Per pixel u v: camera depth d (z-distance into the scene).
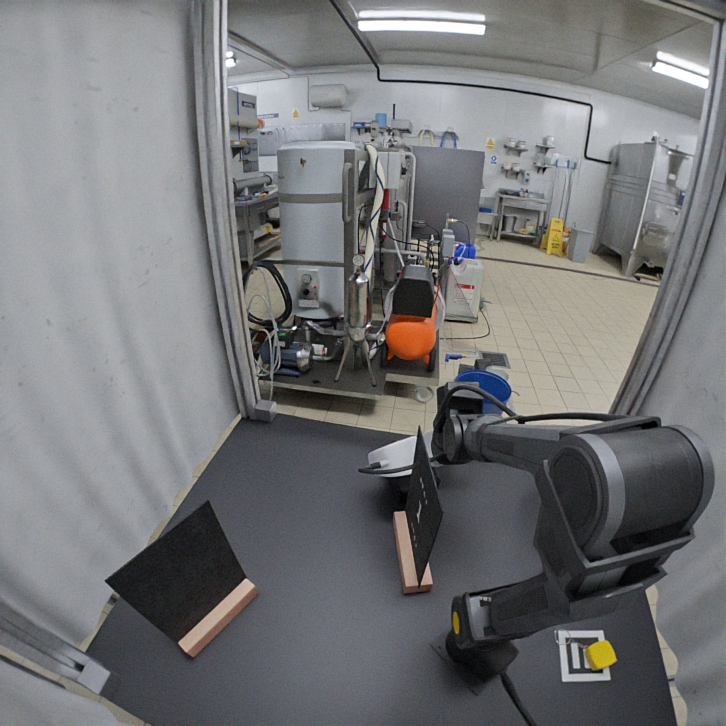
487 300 3.505
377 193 1.685
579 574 0.149
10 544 0.262
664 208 4.137
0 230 0.238
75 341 0.364
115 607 0.403
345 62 4.933
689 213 0.424
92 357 0.389
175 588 0.339
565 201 5.742
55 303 0.329
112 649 0.348
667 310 0.489
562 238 5.391
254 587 0.449
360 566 0.515
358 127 5.534
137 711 0.287
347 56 4.586
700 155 0.376
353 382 1.884
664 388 0.543
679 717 0.611
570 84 4.633
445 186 3.461
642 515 0.139
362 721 0.318
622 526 0.140
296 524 0.578
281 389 2.140
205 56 0.432
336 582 0.490
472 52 3.987
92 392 0.400
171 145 0.458
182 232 0.537
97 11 0.254
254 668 0.367
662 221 4.239
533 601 0.217
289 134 5.918
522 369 2.410
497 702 0.331
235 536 0.546
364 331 1.725
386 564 0.519
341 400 2.070
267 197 3.986
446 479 0.674
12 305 0.267
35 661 0.230
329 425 0.802
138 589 0.292
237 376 0.748
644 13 1.850
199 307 0.624
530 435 0.254
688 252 0.434
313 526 0.576
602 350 2.697
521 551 0.532
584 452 0.159
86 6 0.238
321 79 5.328
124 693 0.302
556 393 2.170
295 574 0.497
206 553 0.373
